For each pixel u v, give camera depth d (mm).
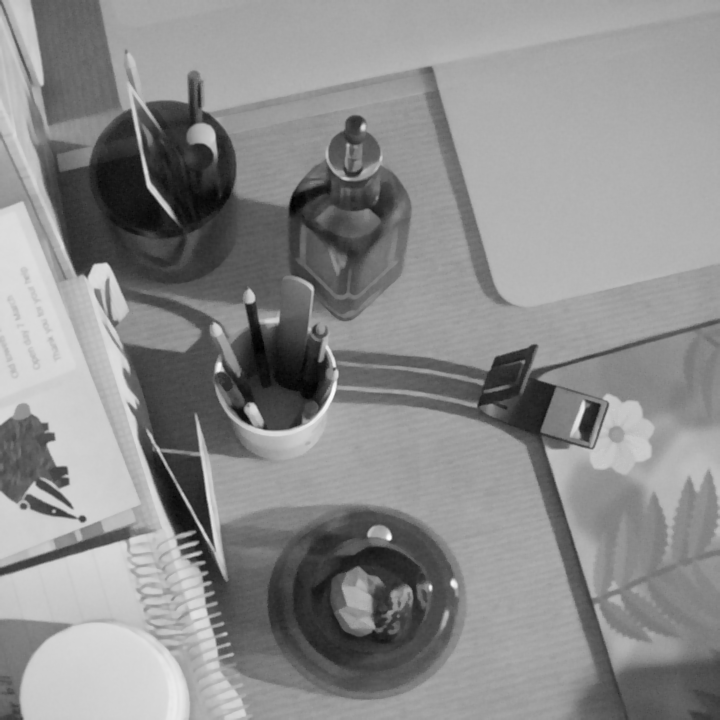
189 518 1151
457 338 1187
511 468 1166
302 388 1138
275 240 1201
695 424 1170
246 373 1153
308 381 1119
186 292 1190
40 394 986
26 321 990
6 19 1026
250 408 991
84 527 969
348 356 1182
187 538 1099
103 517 970
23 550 964
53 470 975
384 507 1157
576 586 1147
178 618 949
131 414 1027
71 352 993
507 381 1108
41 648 872
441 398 1176
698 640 1133
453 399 1176
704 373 1179
